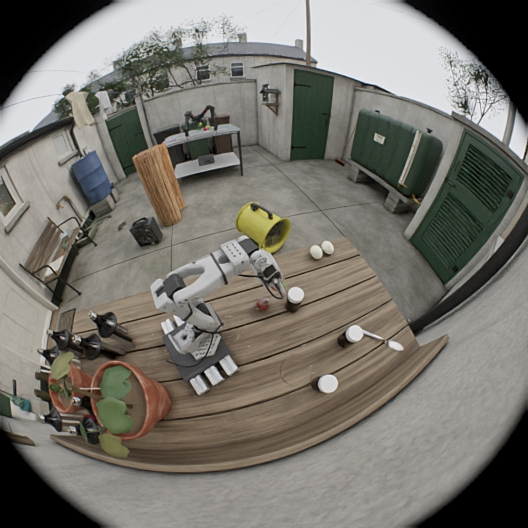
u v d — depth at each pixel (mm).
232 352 444
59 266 1215
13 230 634
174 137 2370
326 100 2354
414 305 1331
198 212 2269
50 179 1223
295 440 230
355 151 2422
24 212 799
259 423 328
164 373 400
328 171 3079
